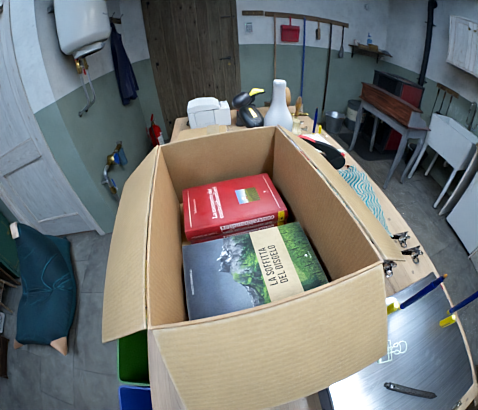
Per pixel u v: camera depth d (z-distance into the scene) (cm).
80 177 114.7
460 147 107.7
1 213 106.7
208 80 224.3
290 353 17.8
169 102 234.8
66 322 89.0
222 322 17.9
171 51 188.0
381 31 178.9
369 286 19.9
